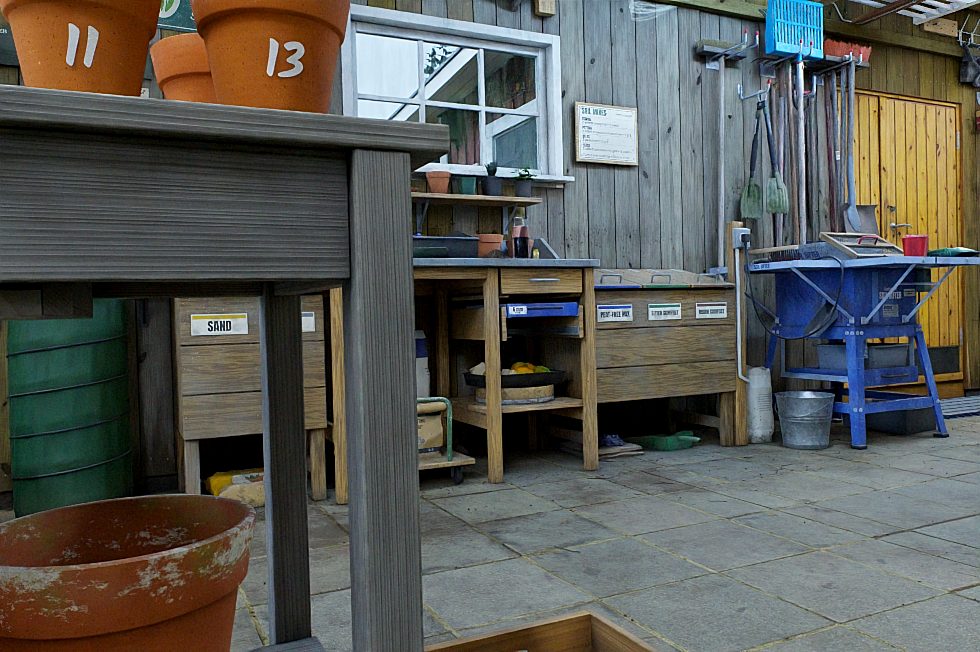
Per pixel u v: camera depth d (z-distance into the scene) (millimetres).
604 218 3818
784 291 3863
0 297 487
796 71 4374
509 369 3351
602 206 3812
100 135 492
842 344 3932
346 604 1731
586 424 3101
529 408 3005
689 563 1947
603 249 3816
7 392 2715
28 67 531
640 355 3302
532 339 3556
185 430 2506
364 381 556
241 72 587
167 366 2944
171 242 510
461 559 2025
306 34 594
